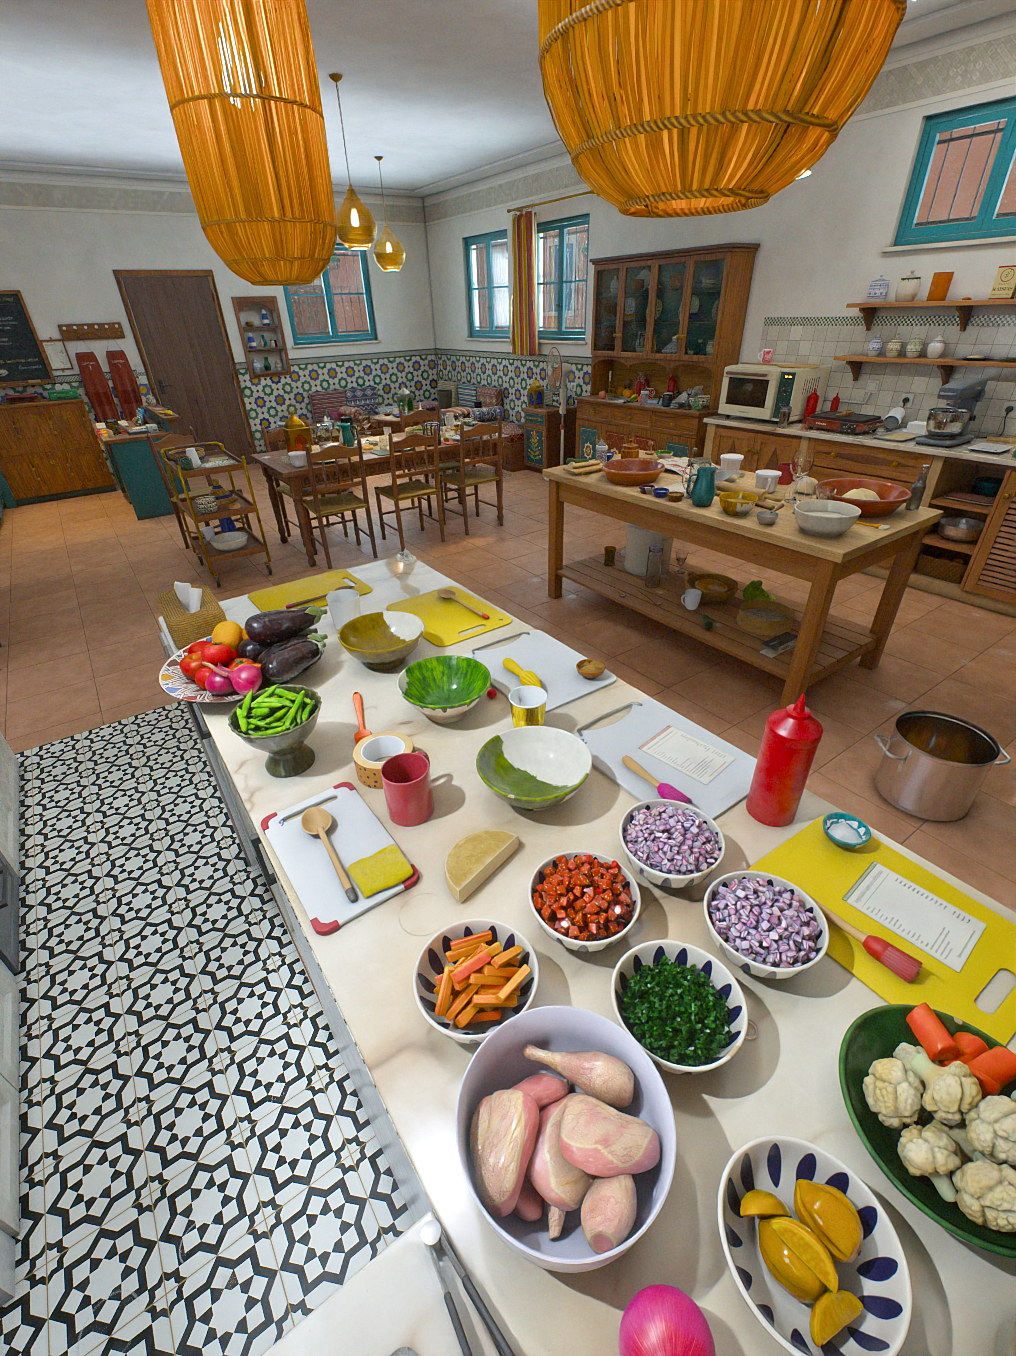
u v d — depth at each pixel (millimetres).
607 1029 623
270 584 4392
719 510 2813
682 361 5172
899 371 4134
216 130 806
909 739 2405
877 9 283
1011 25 3199
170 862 2173
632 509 3190
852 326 4277
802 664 2636
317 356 7891
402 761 1023
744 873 824
